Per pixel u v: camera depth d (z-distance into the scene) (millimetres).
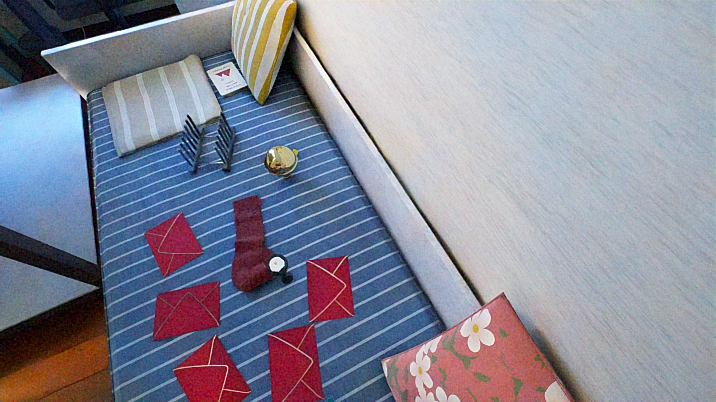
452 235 690
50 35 1565
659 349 340
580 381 485
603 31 269
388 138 806
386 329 833
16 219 1294
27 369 1231
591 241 365
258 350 809
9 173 1409
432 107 560
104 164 1114
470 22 401
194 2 1942
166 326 836
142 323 846
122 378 786
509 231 499
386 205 915
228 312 854
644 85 257
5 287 1155
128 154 1132
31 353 1260
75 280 1165
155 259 934
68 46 1184
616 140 295
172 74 1311
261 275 874
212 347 811
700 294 281
